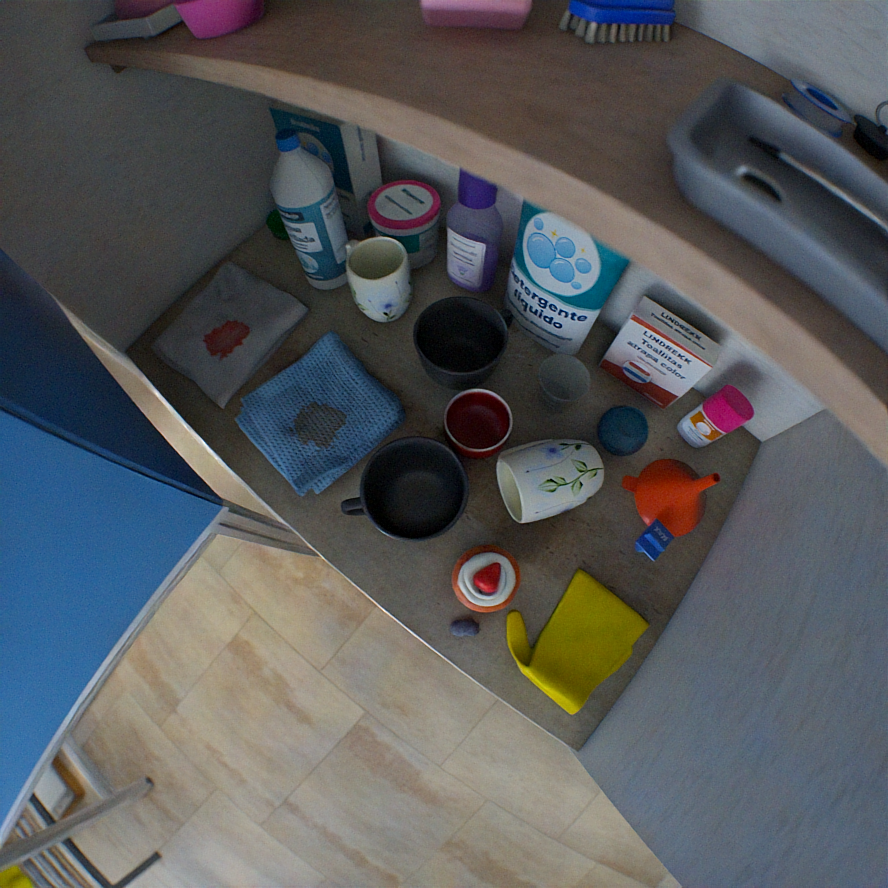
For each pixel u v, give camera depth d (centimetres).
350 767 110.9
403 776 110.5
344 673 120.9
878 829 9.6
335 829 103.3
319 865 98.2
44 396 27.0
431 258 63.6
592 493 47.1
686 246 13.1
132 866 89.5
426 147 17.0
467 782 110.1
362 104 16.7
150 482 37.7
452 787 109.5
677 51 19.7
